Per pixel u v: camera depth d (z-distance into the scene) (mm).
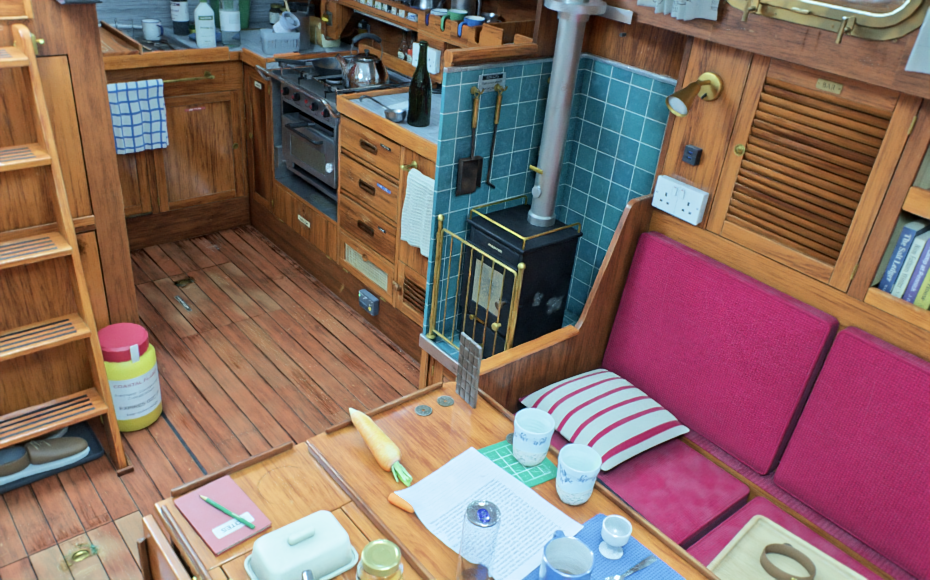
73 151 2247
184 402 2727
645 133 2218
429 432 1584
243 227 3965
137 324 2630
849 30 1497
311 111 3239
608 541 1314
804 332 1834
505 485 1466
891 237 1742
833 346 1792
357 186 3071
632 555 1347
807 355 1841
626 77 2218
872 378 1729
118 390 2472
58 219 2143
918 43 1400
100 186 2341
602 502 1456
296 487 1415
